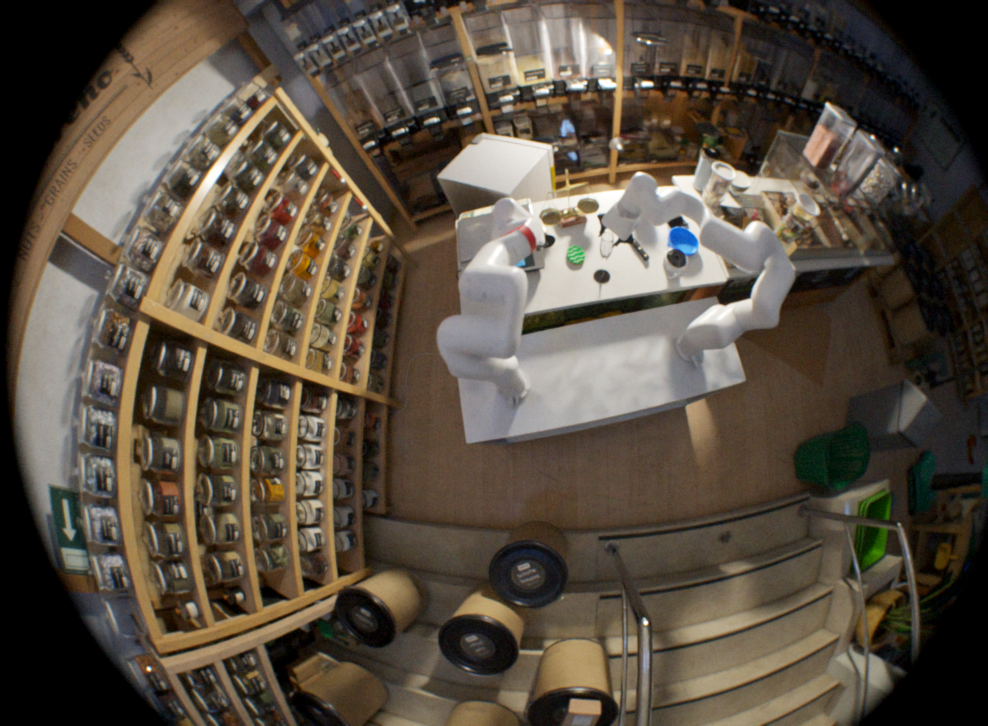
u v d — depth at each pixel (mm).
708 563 1288
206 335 693
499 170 1444
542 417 1148
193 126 584
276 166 932
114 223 363
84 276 271
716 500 1542
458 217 1850
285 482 1041
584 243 1255
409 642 1102
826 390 1544
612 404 1117
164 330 619
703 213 628
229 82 655
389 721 722
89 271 291
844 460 1239
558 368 1192
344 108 1554
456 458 1906
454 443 1937
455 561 1543
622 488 1686
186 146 596
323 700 558
